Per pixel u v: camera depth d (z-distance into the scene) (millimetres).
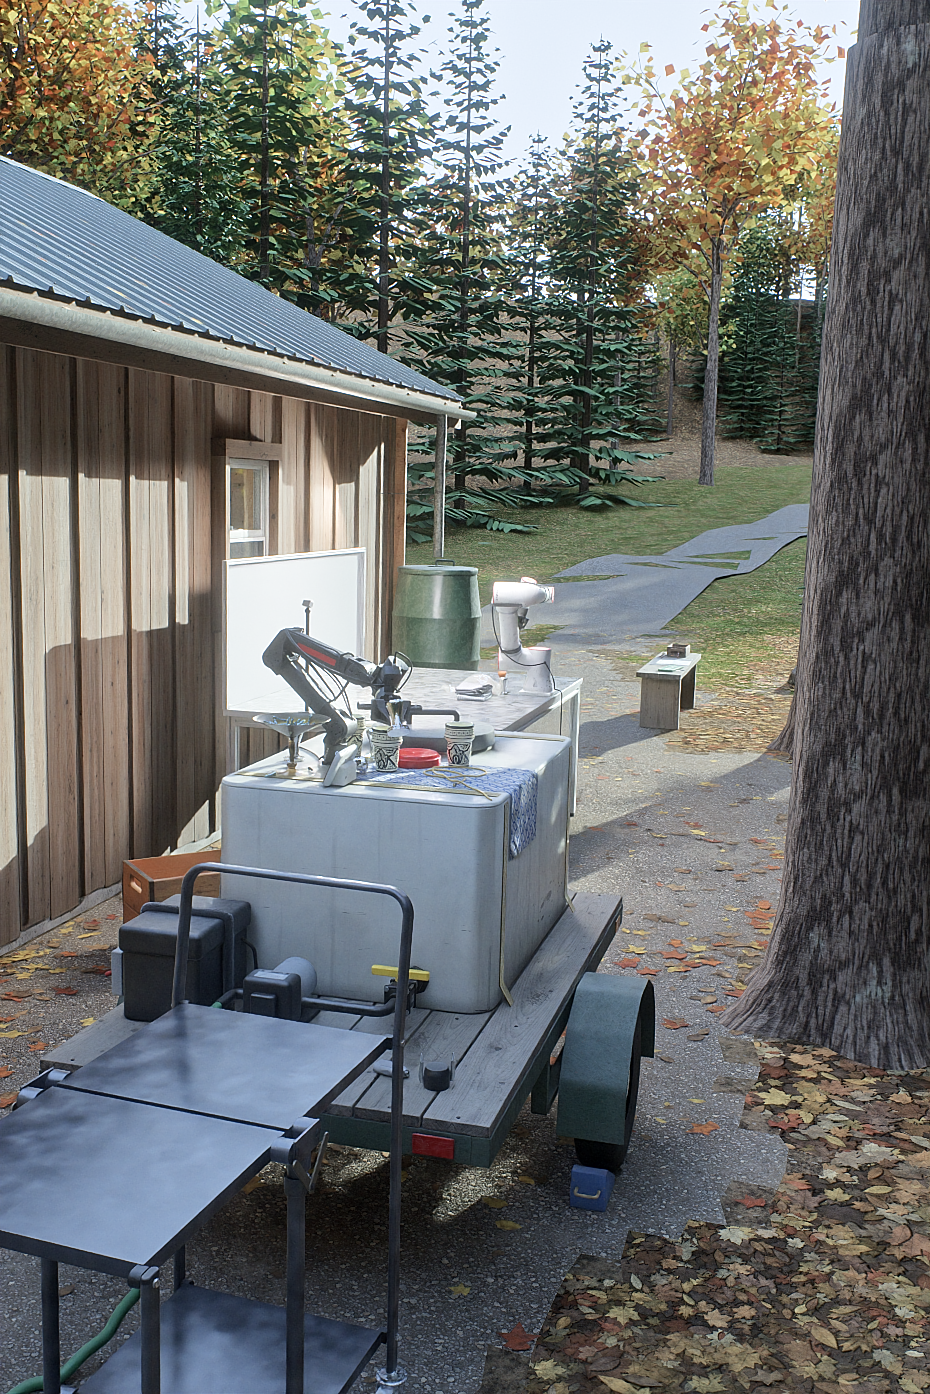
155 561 6059
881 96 4184
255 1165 2011
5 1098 3938
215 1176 1958
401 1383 2560
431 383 9064
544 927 3931
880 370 4264
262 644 6514
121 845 5931
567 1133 3389
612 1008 3482
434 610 8574
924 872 4433
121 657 5827
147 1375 1720
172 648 6267
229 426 6689
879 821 4412
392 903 3358
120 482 5724
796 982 4574
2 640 4990
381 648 9133
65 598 5376
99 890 5790
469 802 3280
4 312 4137
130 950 3219
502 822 3336
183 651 6375
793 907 4609
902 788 4395
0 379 4876
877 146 4205
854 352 4312
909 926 4446
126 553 5811
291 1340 2136
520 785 3504
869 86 4220
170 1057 2360
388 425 8975
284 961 3346
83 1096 2201
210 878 5122
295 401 7458
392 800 3321
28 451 5070
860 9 4286
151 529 6006
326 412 7906
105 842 5798
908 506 4267
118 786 5873
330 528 8087
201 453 6420
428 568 8640
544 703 6597
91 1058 3037
